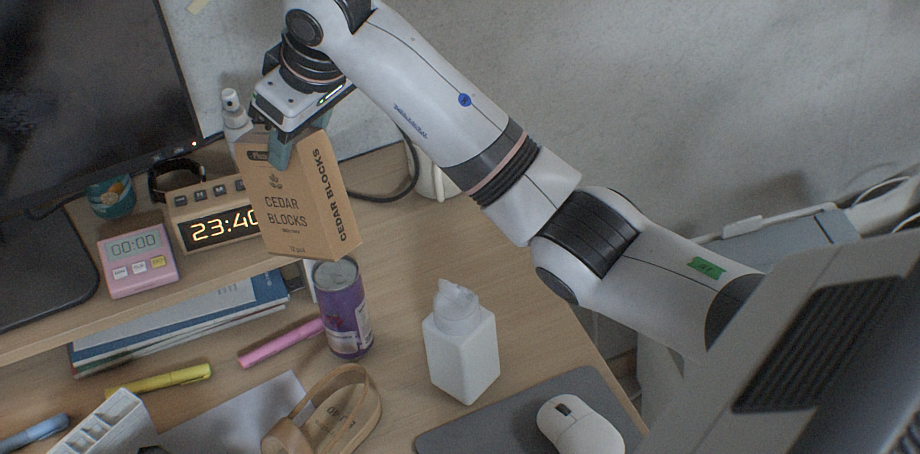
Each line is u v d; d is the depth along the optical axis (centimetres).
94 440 134.1
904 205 225.2
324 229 129.1
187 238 146.4
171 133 142.1
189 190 146.8
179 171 158.5
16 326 142.8
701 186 207.8
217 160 159.3
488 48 170.9
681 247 106.6
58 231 151.4
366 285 157.3
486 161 111.4
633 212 112.3
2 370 153.4
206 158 159.7
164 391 149.2
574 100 183.6
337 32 109.1
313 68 114.5
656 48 183.1
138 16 132.4
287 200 130.5
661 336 105.4
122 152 141.1
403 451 140.7
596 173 195.8
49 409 148.9
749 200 215.2
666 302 103.5
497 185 112.1
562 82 180.3
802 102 203.6
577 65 179.3
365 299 144.7
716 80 192.5
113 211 151.5
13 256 149.3
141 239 146.9
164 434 145.0
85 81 134.3
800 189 218.7
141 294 145.4
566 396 140.1
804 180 217.4
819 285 62.0
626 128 191.8
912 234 60.5
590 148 191.6
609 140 192.1
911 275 57.4
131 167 142.7
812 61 198.0
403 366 148.5
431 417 143.4
